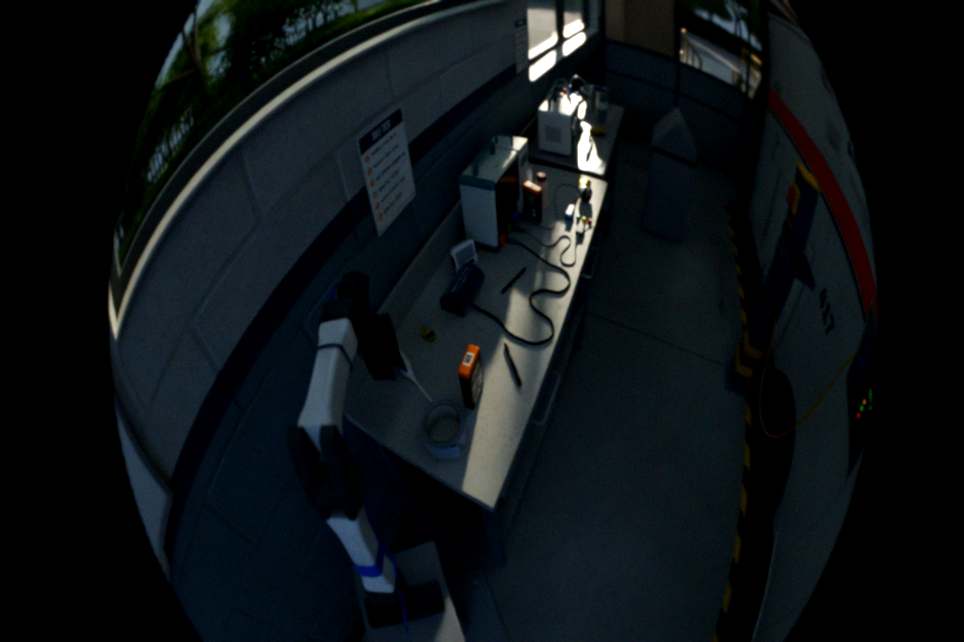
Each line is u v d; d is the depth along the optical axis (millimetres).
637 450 1624
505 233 1169
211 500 457
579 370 1942
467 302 1024
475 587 1310
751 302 2107
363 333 636
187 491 384
